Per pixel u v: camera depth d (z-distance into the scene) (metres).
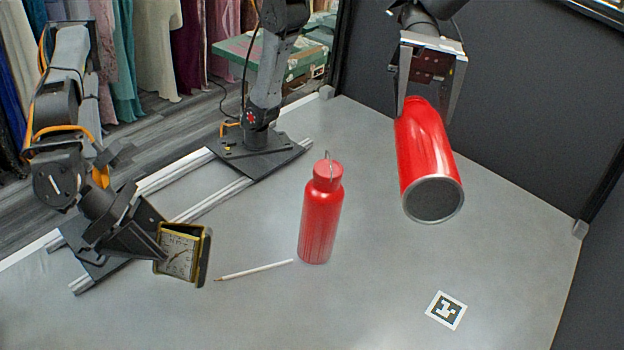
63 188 0.413
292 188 0.981
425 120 0.523
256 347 0.650
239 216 0.888
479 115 1.090
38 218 1.881
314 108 1.287
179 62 2.875
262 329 0.680
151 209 0.567
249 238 0.842
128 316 0.652
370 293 0.769
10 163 1.996
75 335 0.595
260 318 0.697
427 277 0.813
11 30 1.773
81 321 0.620
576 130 0.911
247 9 3.396
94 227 0.480
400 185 0.465
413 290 0.784
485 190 1.065
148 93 3.007
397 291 0.778
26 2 1.762
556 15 0.821
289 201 0.945
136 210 0.565
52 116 0.443
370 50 1.229
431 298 0.771
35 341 0.564
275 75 0.869
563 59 0.859
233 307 0.707
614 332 0.435
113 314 0.648
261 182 0.984
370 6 1.156
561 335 0.659
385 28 1.159
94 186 0.494
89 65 0.642
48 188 0.405
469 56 1.031
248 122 0.960
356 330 0.700
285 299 0.736
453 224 0.946
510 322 0.733
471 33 0.997
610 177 0.862
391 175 1.067
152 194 0.903
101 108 2.533
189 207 0.888
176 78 3.007
